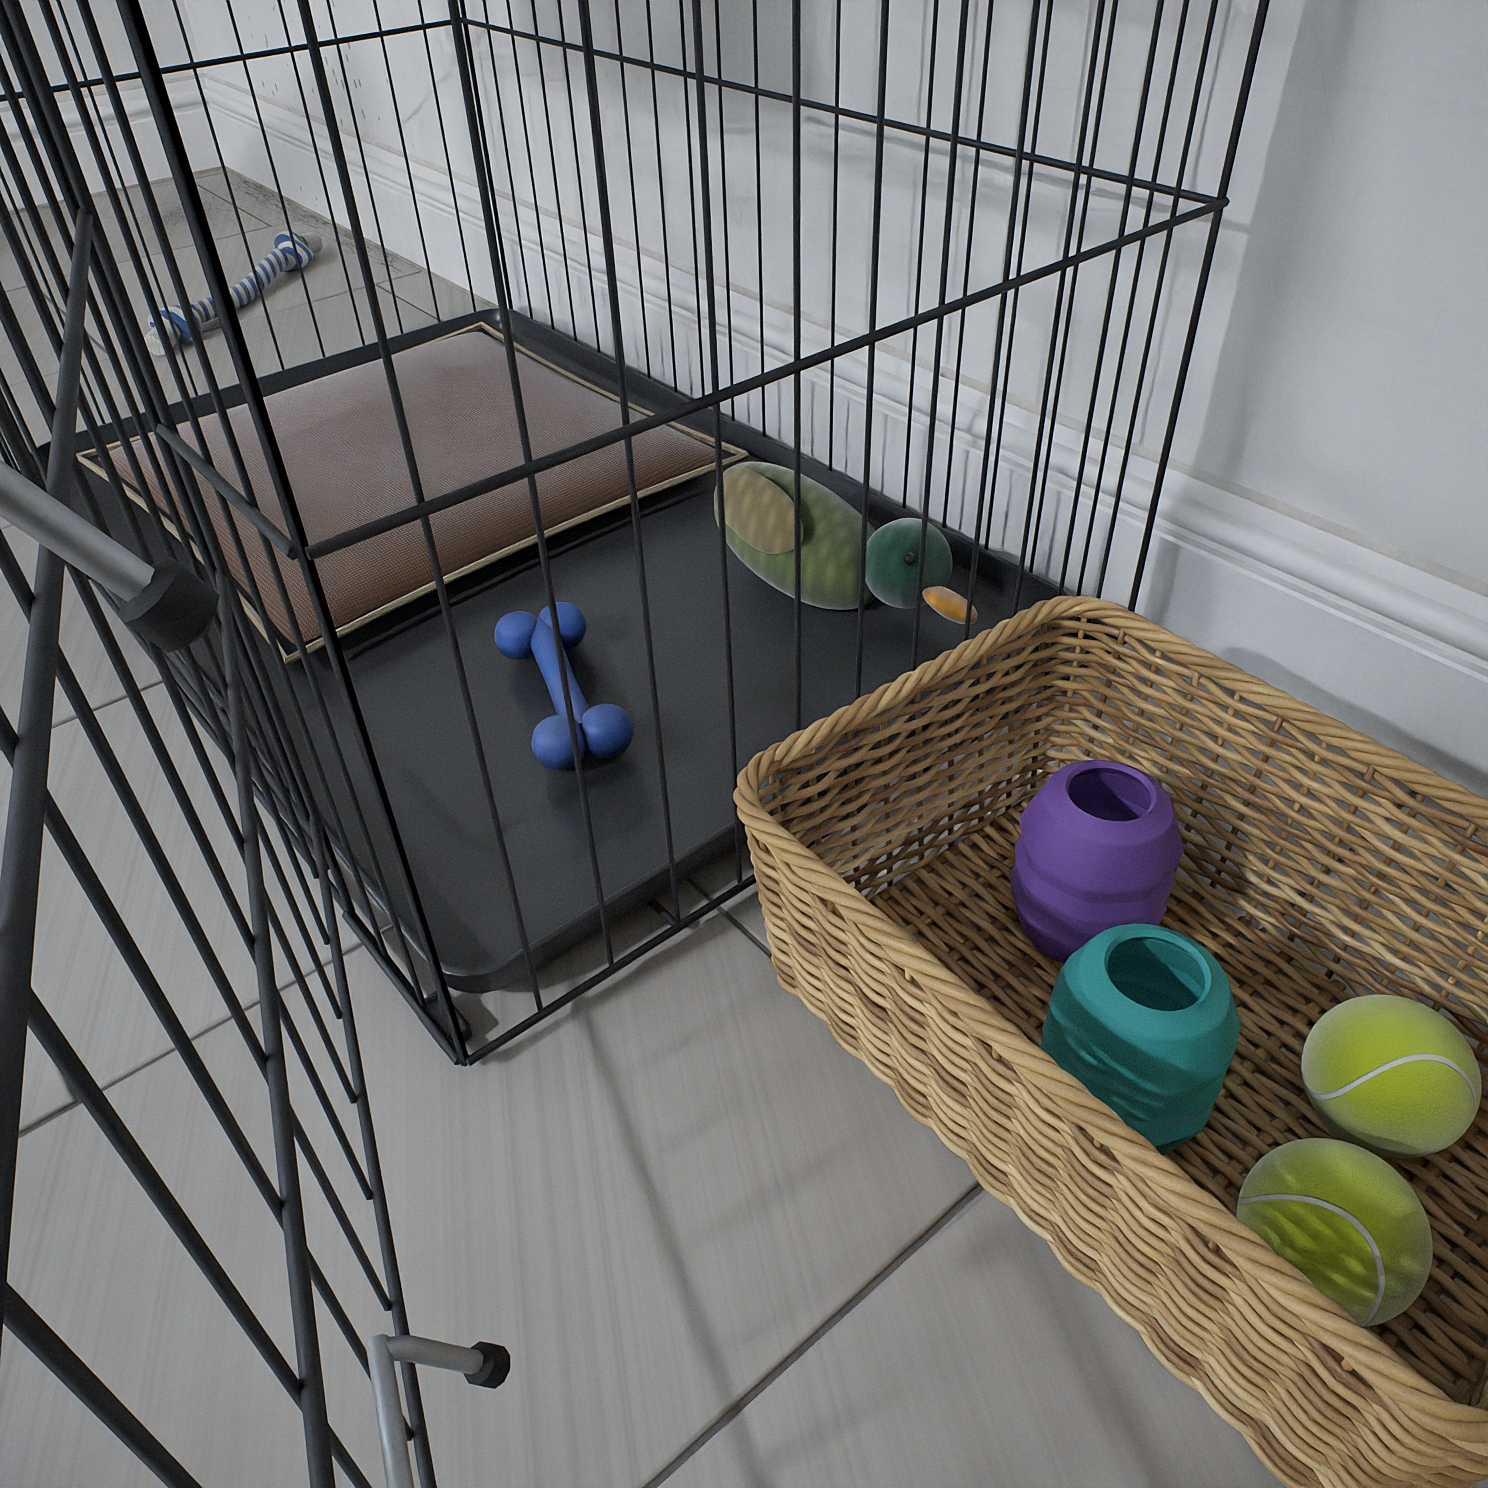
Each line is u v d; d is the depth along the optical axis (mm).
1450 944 521
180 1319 474
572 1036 572
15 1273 491
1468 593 625
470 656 788
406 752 715
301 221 1571
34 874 161
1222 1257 369
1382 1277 412
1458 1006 528
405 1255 491
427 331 1175
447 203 1290
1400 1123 465
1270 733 556
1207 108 626
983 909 617
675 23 912
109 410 356
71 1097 555
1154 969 505
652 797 678
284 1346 465
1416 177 563
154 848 252
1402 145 562
